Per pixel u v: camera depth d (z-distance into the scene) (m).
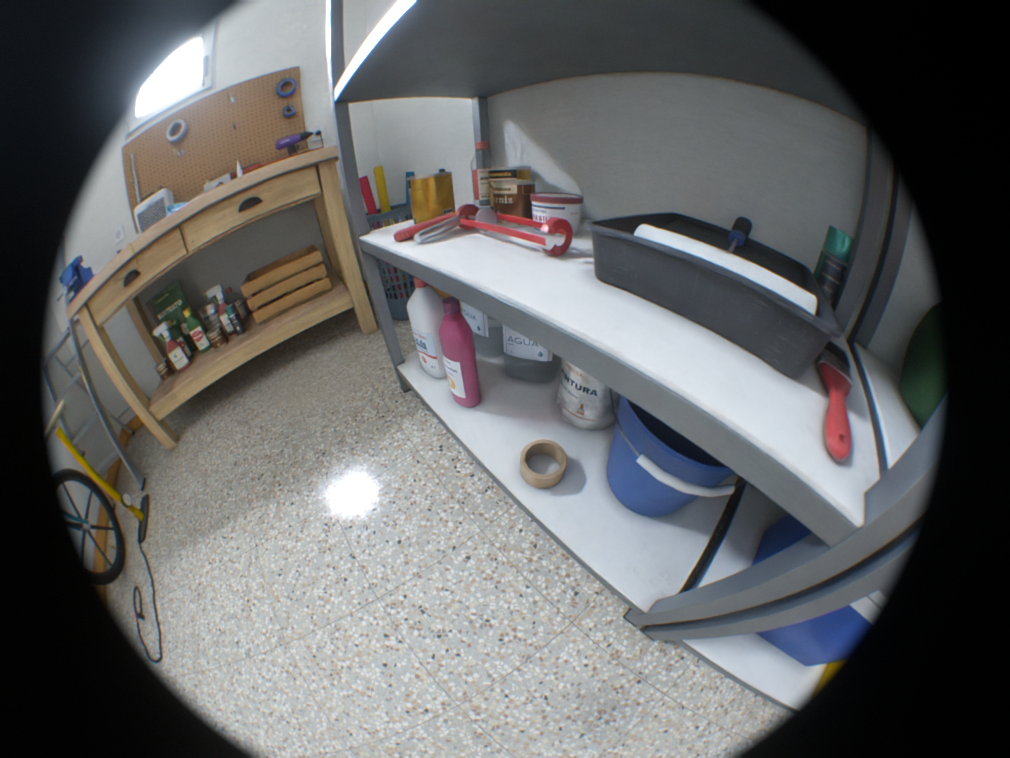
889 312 0.128
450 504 0.657
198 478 0.646
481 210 0.450
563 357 0.247
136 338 0.694
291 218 1.154
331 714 0.215
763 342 0.170
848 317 0.199
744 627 0.150
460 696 0.303
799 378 0.157
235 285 1.099
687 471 0.316
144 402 0.579
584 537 0.466
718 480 0.318
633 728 0.192
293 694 0.226
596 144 0.479
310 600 0.435
